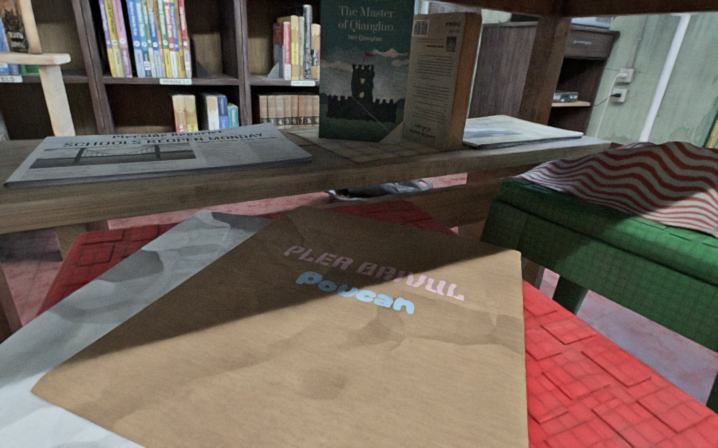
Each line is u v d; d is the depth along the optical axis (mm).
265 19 1709
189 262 261
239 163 429
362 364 183
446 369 185
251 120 1560
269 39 1747
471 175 900
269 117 1603
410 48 530
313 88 1928
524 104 910
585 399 176
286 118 1646
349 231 317
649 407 173
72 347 185
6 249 1078
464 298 240
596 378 187
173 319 205
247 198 410
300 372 177
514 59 2130
